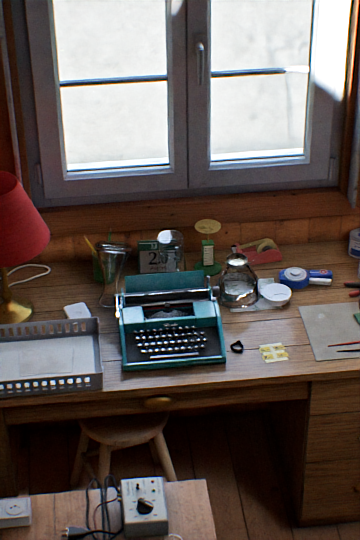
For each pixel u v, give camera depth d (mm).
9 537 2717
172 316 3273
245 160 3505
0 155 3342
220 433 4019
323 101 3385
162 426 3430
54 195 3469
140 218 3536
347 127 3428
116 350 3247
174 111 3345
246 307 3402
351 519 3662
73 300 3446
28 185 3415
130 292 3318
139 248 3508
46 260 3611
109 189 3479
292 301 3430
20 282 3519
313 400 3249
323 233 3678
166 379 3141
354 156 3445
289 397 3250
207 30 3203
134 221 3540
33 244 3155
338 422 3315
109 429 3406
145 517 2688
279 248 3665
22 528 2740
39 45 3169
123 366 3148
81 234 3567
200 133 3400
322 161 3512
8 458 3272
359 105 3337
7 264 3119
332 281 3512
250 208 3563
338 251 3647
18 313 3361
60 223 3511
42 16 3119
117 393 3111
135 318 3228
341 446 3377
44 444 3984
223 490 3794
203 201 3528
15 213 3105
